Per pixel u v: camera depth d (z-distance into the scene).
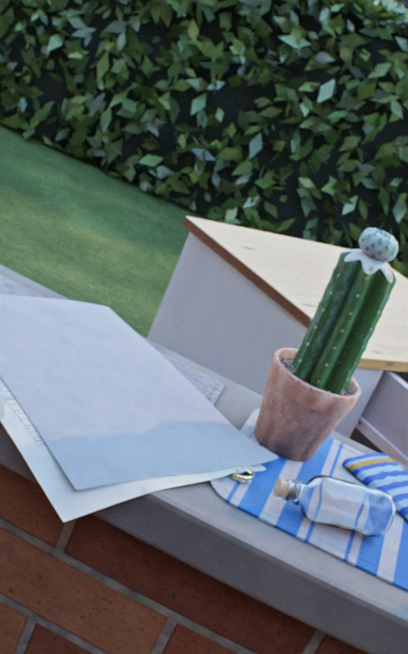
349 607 0.677
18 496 0.768
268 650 0.739
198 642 0.756
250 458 0.797
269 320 1.294
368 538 0.755
